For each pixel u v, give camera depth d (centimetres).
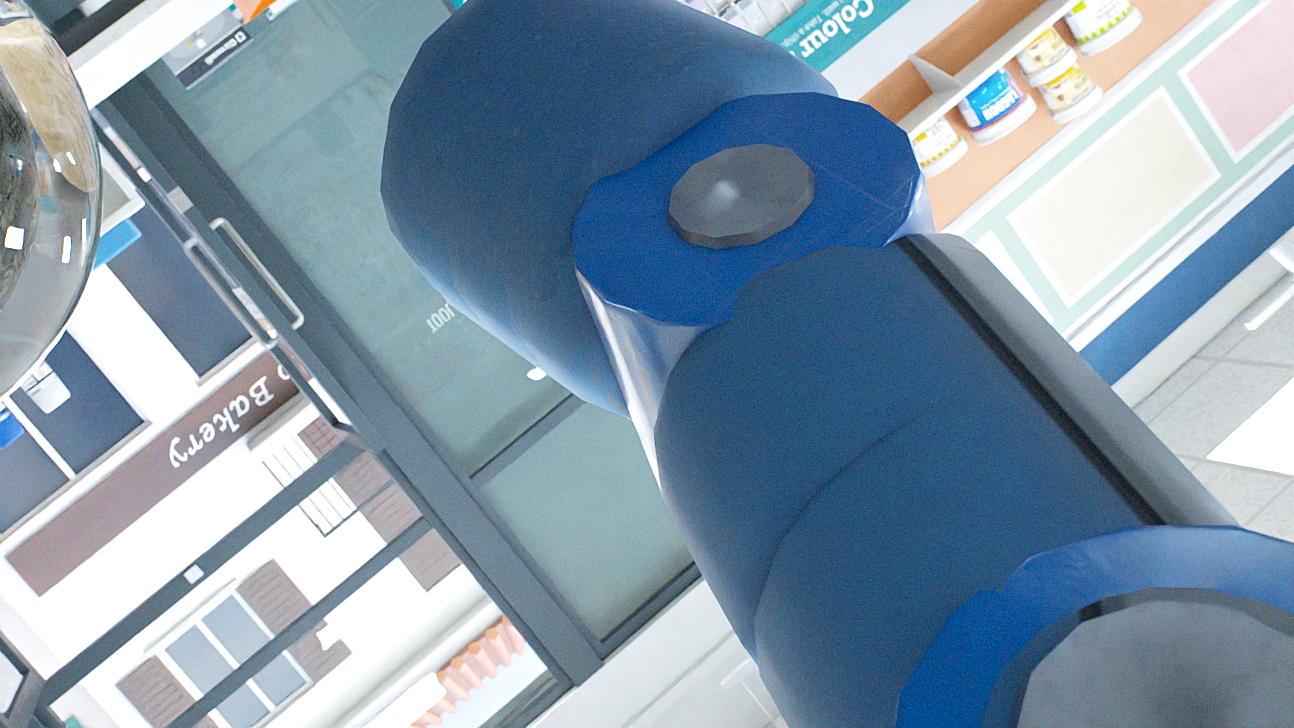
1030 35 743.8
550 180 8.4
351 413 637.2
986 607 5.8
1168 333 806.7
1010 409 6.5
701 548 7.2
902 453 6.4
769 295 7.2
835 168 7.8
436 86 9.1
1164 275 799.7
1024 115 747.0
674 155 8.2
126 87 679.1
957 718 5.5
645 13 8.9
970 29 771.0
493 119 8.8
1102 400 6.6
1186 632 5.4
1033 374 6.6
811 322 7.0
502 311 8.9
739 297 7.3
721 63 8.4
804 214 7.6
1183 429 747.3
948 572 6.0
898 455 6.4
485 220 8.7
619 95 8.3
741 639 7.1
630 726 745.8
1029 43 753.7
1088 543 5.8
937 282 7.1
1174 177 802.3
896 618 6.0
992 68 740.1
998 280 7.2
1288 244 675.0
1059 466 6.2
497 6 9.2
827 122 8.0
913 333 6.8
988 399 6.5
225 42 635.0
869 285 7.1
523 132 8.6
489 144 8.7
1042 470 6.2
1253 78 809.9
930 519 6.1
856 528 6.3
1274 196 816.8
